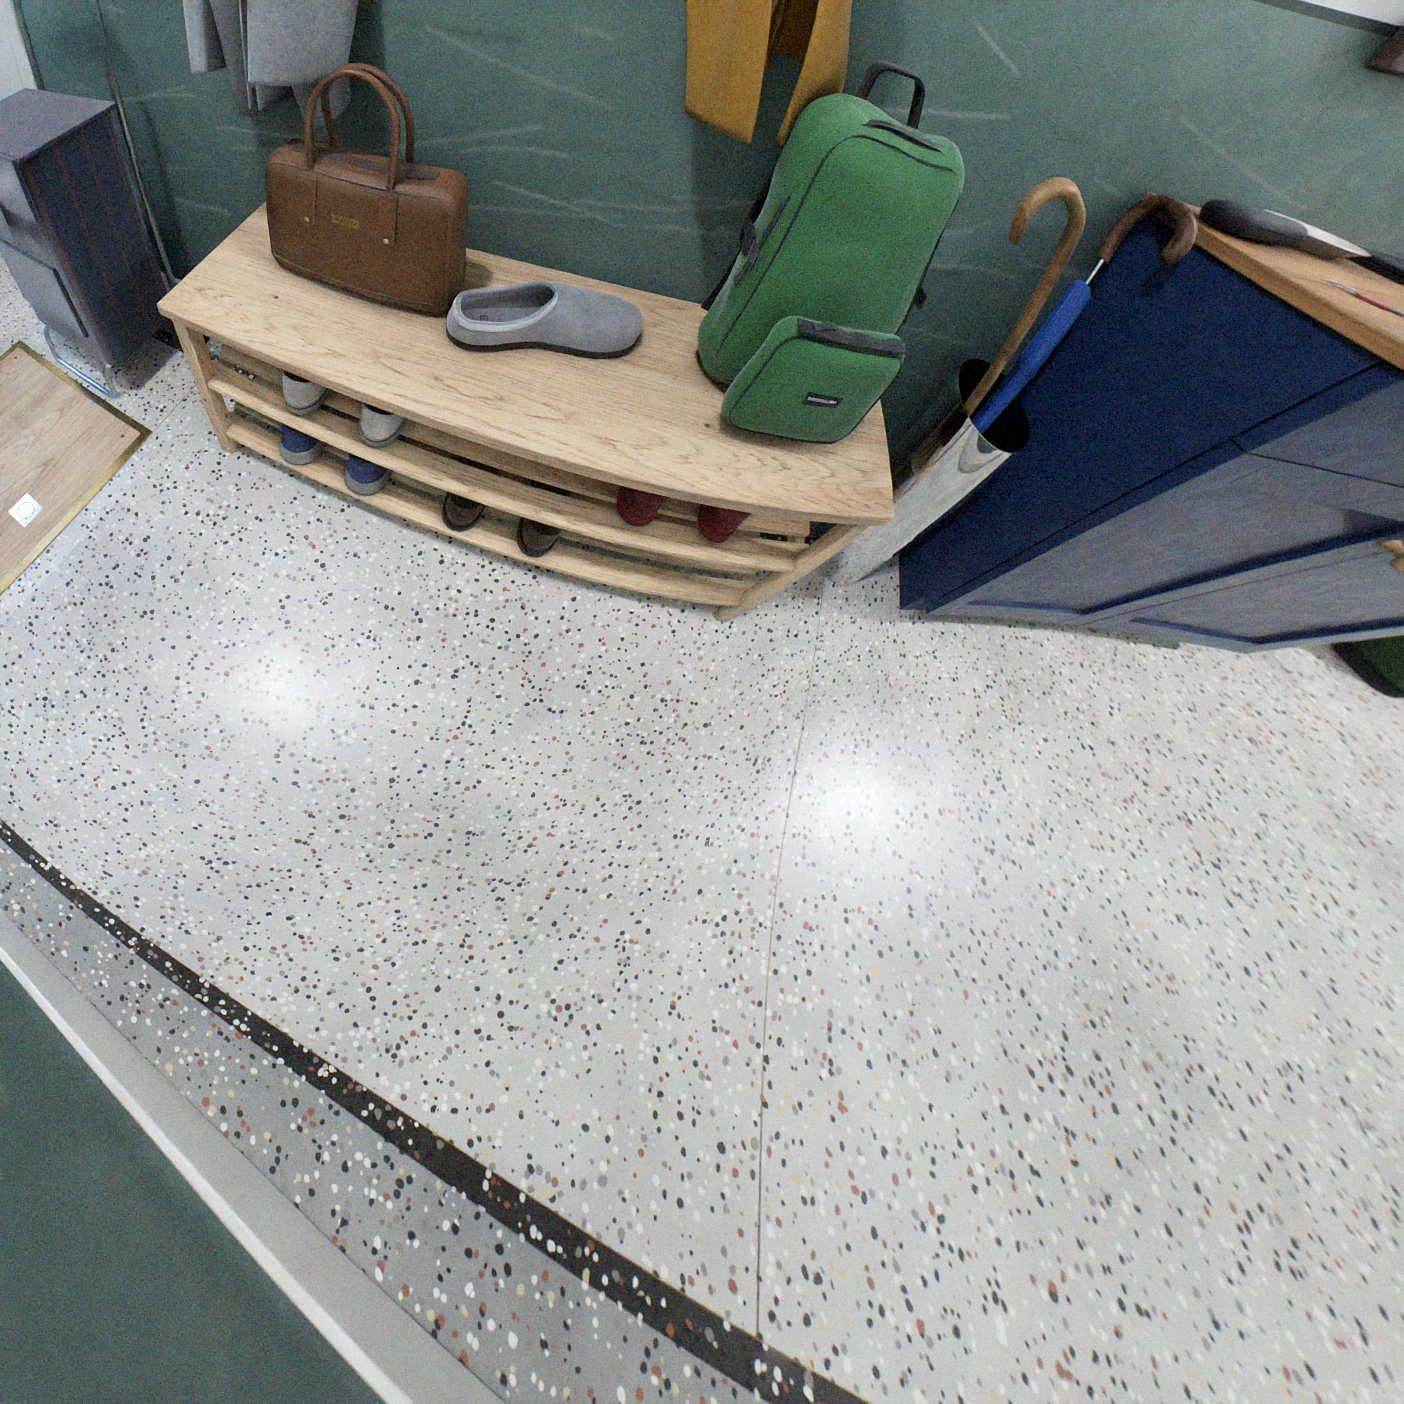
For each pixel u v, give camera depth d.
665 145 0.597
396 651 0.636
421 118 0.781
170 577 0.779
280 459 0.904
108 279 1.010
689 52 0.502
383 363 0.651
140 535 0.854
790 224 0.389
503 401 0.575
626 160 0.638
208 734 0.522
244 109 0.823
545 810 0.321
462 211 0.635
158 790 0.420
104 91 1.163
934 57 0.315
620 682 0.491
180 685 0.600
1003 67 0.233
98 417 1.099
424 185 0.632
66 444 1.034
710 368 0.511
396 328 0.700
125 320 1.072
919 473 0.334
